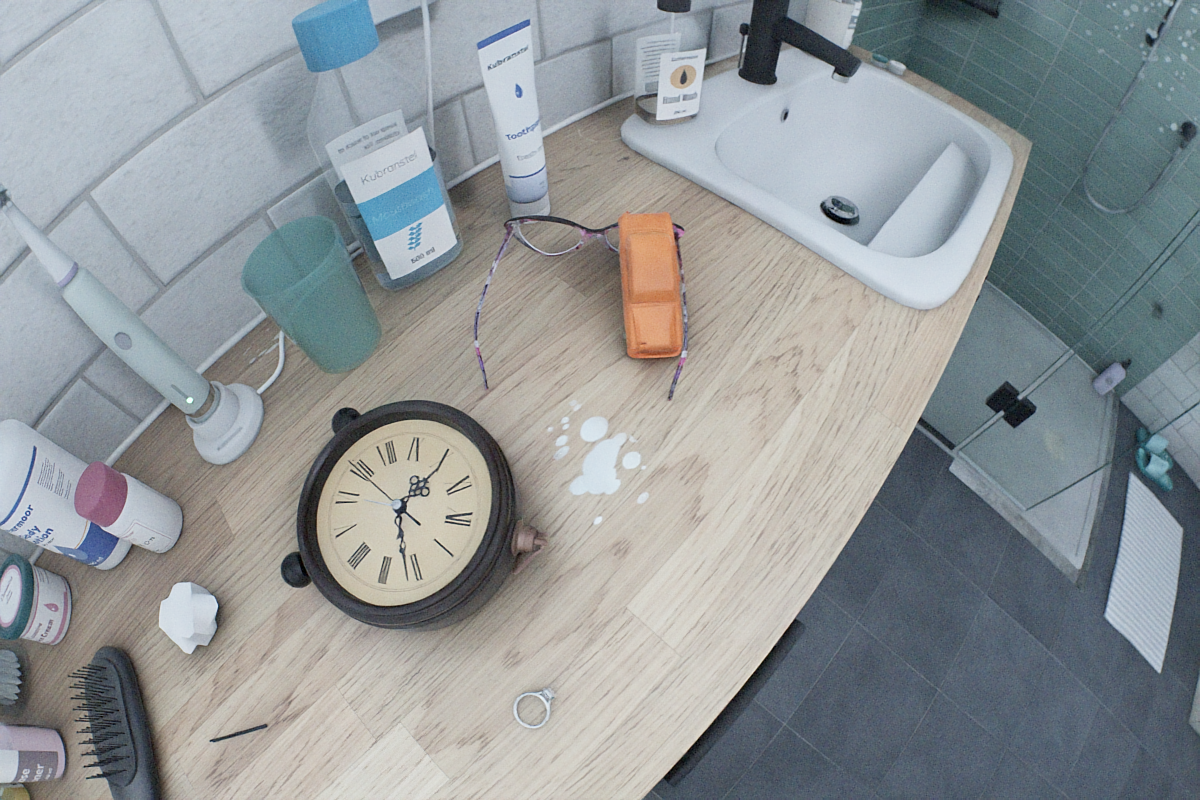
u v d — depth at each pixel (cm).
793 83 54.0
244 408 29.6
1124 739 76.1
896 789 82.1
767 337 34.1
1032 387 134.2
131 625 22.7
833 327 34.7
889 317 35.4
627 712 22.7
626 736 22.1
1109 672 87.4
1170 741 71.0
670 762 21.4
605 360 33.1
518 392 31.9
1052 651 93.4
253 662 22.8
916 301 35.3
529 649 24.2
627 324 31.7
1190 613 90.1
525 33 28.0
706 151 44.0
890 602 104.1
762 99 50.8
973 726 87.1
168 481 28.2
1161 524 106.7
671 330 31.6
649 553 26.9
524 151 33.7
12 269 15.4
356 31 19.8
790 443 30.1
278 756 20.3
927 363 33.3
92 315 16.9
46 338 19.7
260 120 25.5
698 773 87.5
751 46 49.5
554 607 25.4
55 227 17.0
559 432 30.5
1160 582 97.1
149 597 23.9
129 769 16.3
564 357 33.2
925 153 61.9
